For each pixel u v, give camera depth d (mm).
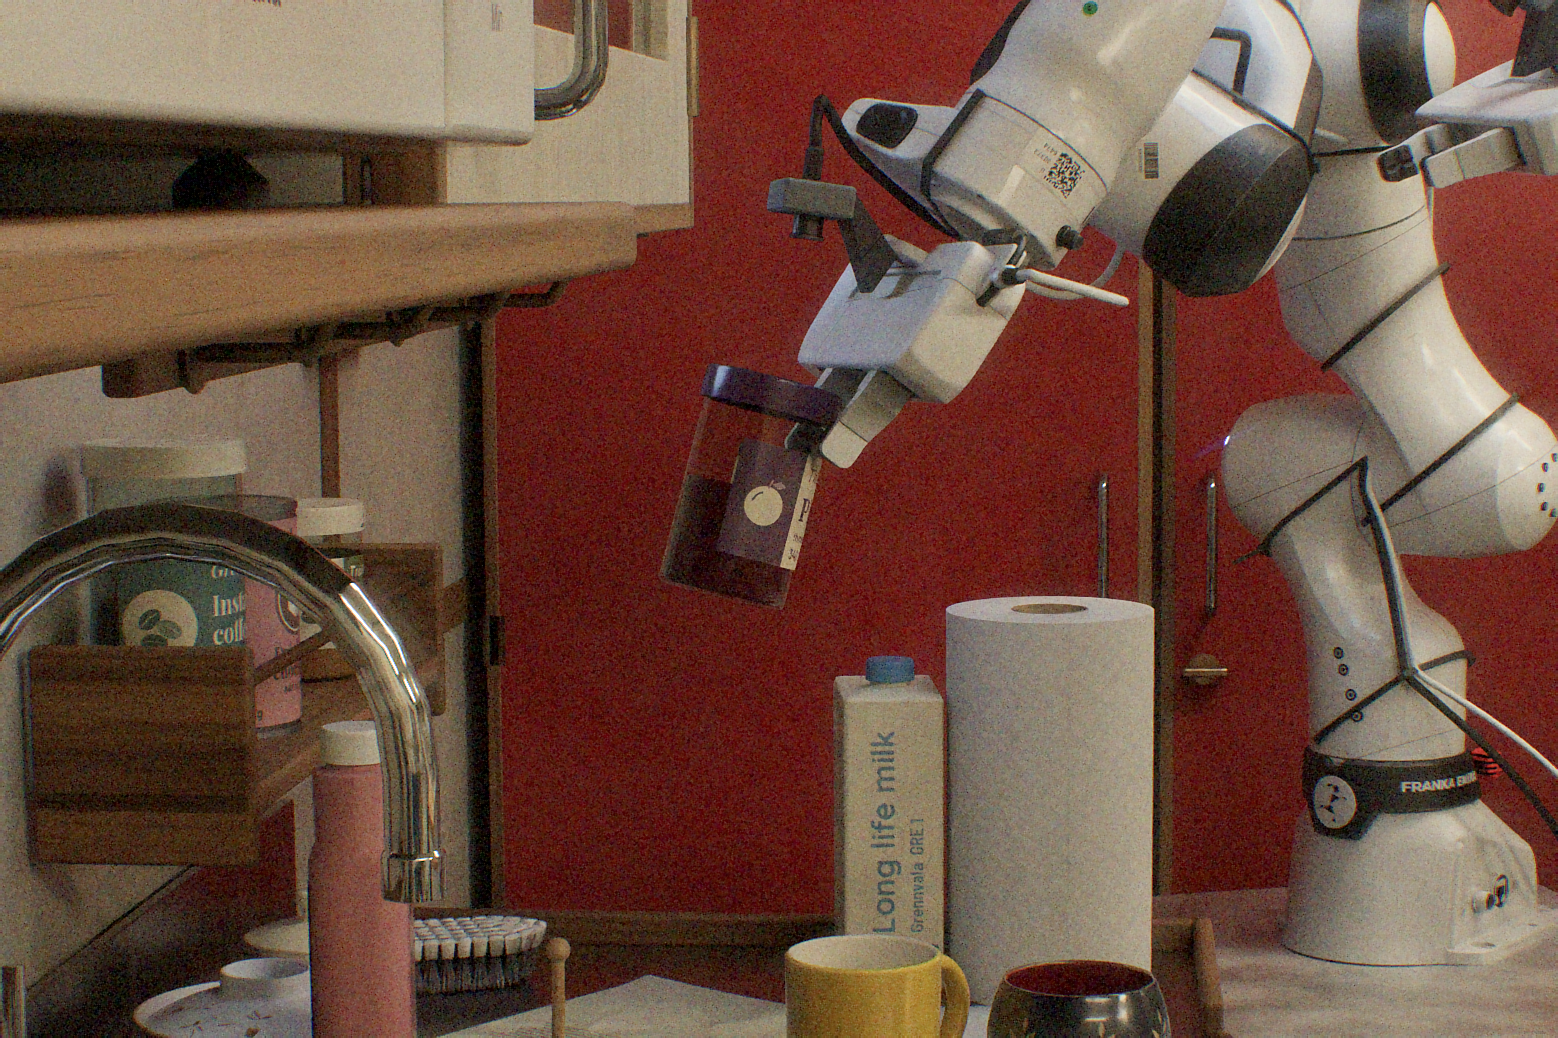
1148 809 1924
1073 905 1892
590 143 1127
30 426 1612
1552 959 2219
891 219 2657
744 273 2674
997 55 1660
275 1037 1623
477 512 2801
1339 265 2135
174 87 487
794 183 1578
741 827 2724
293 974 1693
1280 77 1802
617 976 1993
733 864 2728
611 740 2727
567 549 2713
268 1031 1626
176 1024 1644
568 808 2737
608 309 2688
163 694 1586
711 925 2072
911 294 1578
